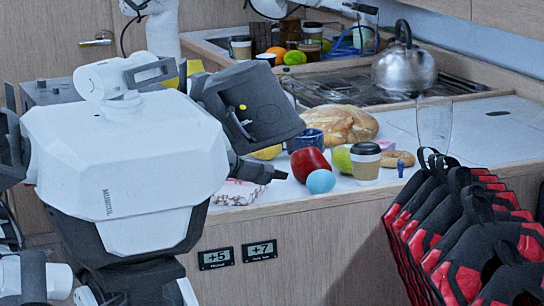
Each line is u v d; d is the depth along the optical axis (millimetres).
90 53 4125
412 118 2957
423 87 3268
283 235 2348
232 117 1732
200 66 3525
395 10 3913
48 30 4034
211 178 1673
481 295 2074
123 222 1667
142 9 3344
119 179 1610
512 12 2934
